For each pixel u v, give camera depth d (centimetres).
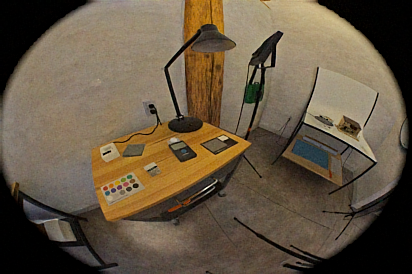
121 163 34.0
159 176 30.5
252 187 97.7
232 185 102.2
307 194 74.7
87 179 49.2
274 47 32.0
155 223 61.3
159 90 57.6
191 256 30.4
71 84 23.7
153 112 55.4
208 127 56.8
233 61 76.5
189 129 51.2
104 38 18.4
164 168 33.5
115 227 46.2
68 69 17.8
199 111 80.0
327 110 93.2
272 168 118.2
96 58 24.4
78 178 43.3
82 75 25.3
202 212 75.6
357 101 49.2
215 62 60.6
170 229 57.3
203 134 51.1
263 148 153.1
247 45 71.8
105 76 33.8
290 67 106.8
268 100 169.2
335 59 43.8
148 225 58.0
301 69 96.3
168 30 32.9
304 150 111.4
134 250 26.7
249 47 75.0
